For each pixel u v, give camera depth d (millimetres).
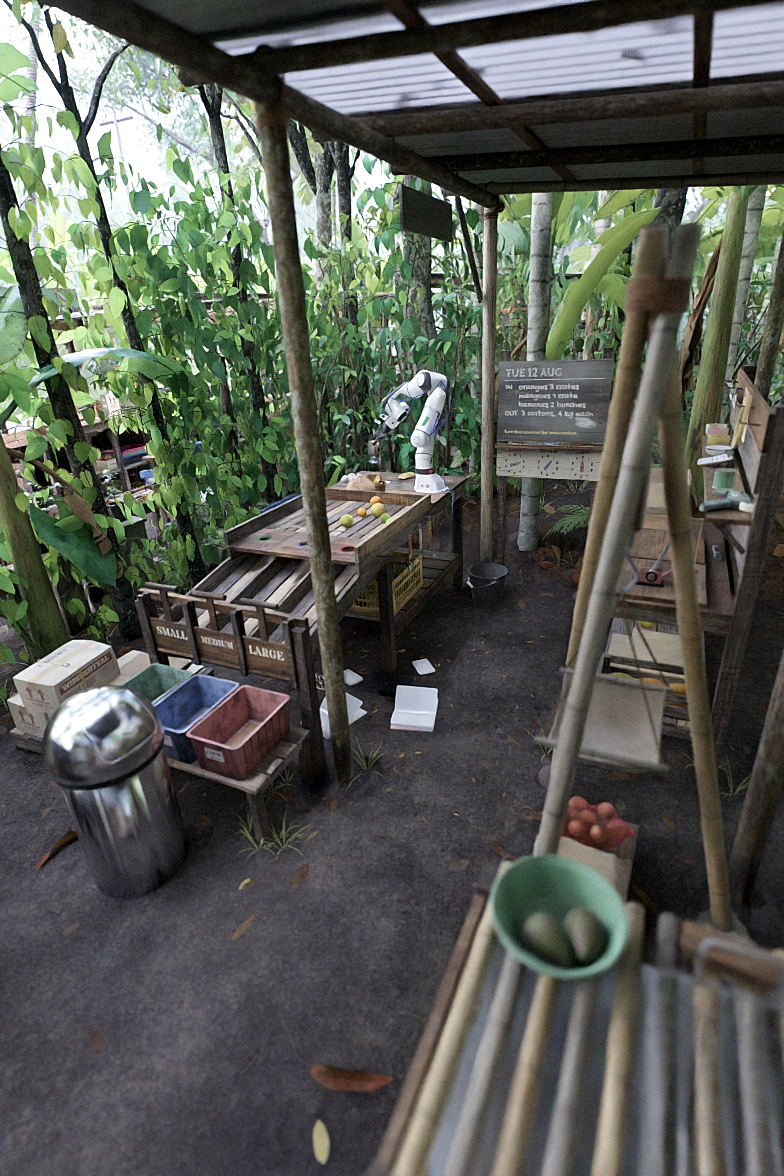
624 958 1017
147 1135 1481
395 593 3540
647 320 1291
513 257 4858
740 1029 915
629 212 5180
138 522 4344
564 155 2518
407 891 2073
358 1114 1497
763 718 2826
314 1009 1732
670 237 4760
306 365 1866
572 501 5044
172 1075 1597
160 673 2715
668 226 4732
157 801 2049
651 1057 794
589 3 1237
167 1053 1647
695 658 1557
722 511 2098
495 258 3443
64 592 3886
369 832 2322
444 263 4632
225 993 1788
